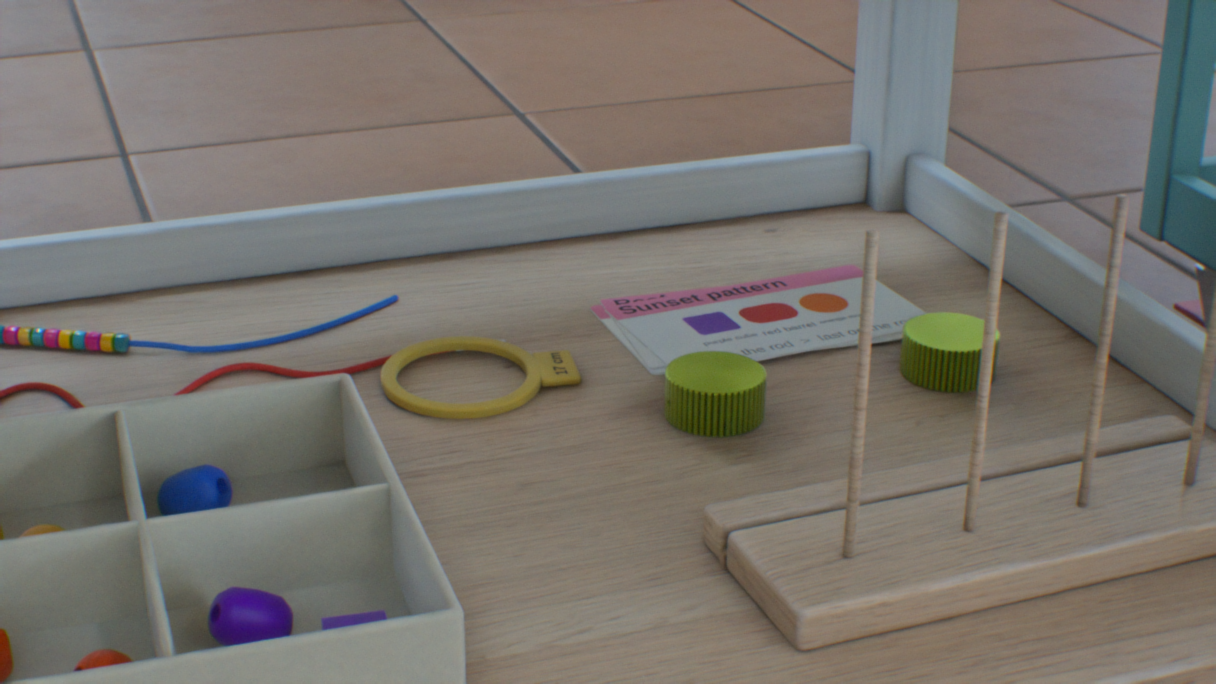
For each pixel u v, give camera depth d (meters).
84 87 1.628
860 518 0.628
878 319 0.814
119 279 0.839
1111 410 0.740
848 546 0.603
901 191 0.945
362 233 0.870
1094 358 0.785
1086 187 1.400
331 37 1.780
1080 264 0.802
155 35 1.788
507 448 0.708
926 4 0.905
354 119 1.542
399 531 0.595
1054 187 1.402
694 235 0.913
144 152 1.470
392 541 0.611
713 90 1.622
